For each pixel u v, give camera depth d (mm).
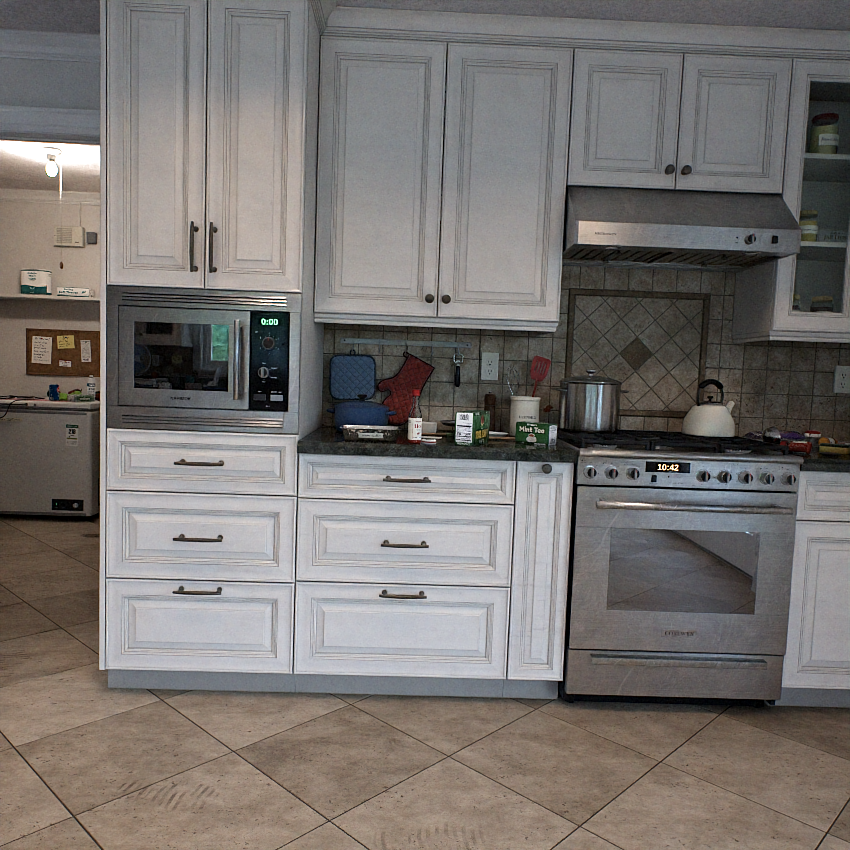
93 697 2480
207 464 2372
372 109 2616
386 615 2477
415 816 1883
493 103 2624
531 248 2668
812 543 2502
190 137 2338
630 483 2432
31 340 5654
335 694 2567
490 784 2042
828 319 2714
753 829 1886
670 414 3065
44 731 2244
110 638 2463
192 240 2319
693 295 3028
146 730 2271
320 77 2600
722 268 2952
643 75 2638
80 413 5055
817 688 2612
